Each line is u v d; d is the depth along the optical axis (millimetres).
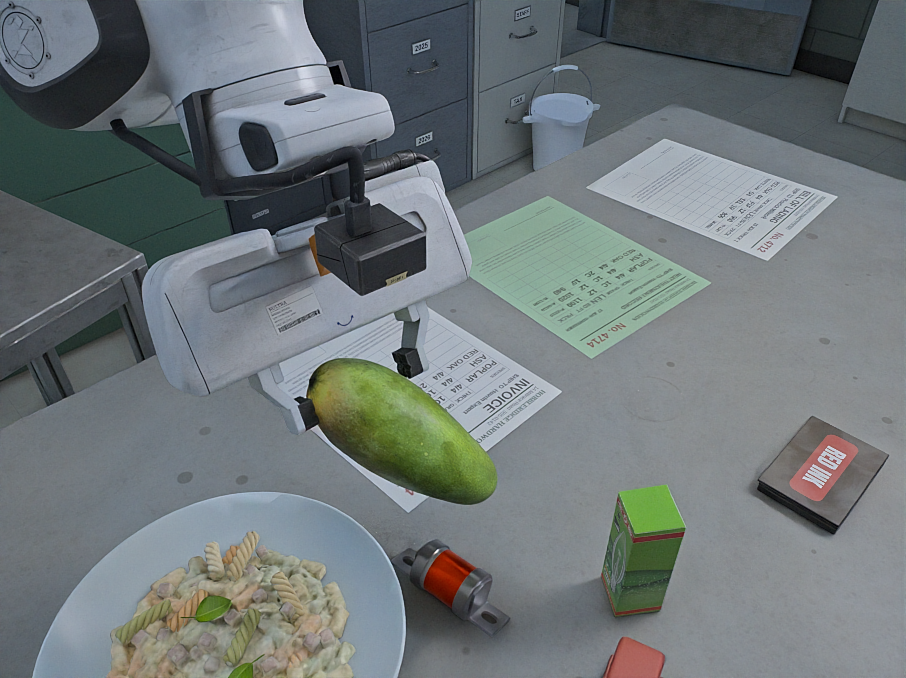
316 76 410
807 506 662
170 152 2087
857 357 830
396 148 2625
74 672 535
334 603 577
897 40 3034
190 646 546
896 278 940
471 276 947
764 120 3378
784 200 1083
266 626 554
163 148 2068
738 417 762
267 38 393
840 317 883
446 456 463
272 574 590
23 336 901
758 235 1015
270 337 425
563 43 4117
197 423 758
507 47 2767
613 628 591
